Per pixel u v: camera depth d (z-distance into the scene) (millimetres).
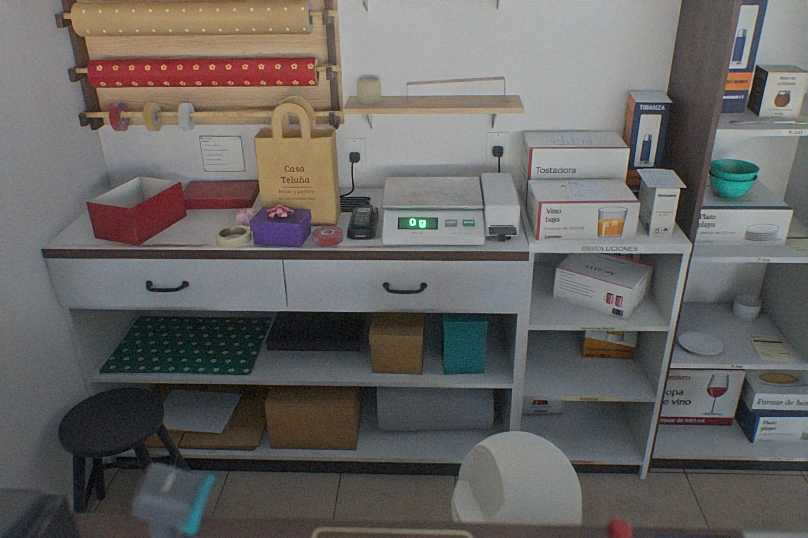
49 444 2063
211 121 2299
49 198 2055
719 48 1790
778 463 2390
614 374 2334
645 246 1969
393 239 1958
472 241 1949
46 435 2047
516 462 1493
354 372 2253
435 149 2324
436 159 2340
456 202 2014
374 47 2179
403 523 1025
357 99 2208
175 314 2598
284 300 2055
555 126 2268
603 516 2239
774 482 2357
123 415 2039
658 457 2380
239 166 2379
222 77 2097
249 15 2006
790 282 2285
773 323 2396
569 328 2117
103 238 2052
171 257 2001
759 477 2379
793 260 2013
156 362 2308
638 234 2024
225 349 2369
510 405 2244
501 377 2215
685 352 2251
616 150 2087
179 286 2019
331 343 2199
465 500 1596
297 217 1990
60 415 2123
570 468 1542
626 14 2099
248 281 2031
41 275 2016
